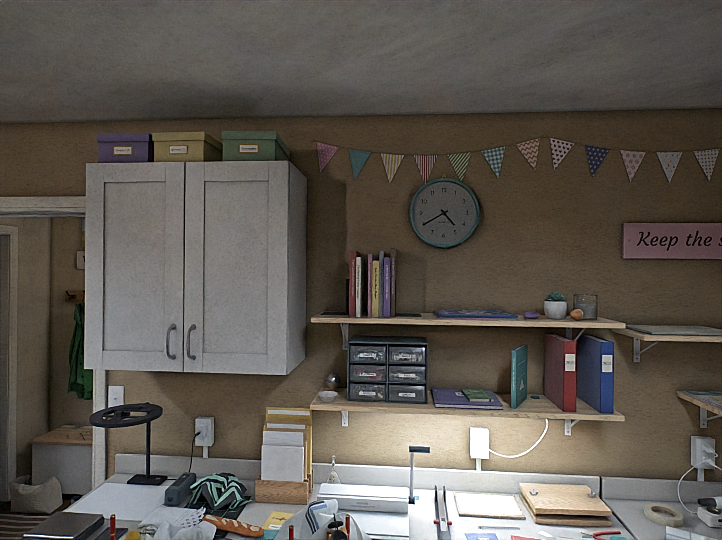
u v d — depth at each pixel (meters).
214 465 1.910
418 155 1.869
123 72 1.496
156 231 1.647
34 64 1.443
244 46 1.314
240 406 1.939
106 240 1.664
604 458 1.805
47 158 2.018
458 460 1.857
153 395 1.974
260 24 1.195
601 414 1.576
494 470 1.844
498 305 1.842
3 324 3.463
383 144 1.884
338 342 1.901
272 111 1.852
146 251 1.650
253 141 1.624
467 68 1.443
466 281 1.854
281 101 1.741
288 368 1.619
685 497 1.743
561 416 1.579
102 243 1.657
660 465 1.786
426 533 1.525
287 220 1.595
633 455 1.795
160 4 1.109
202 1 1.095
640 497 1.757
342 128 1.900
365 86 1.592
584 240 1.812
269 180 1.601
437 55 1.358
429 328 1.867
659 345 1.787
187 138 1.639
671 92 1.620
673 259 1.782
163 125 1.970
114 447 1.990
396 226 1.879
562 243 1.820
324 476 1.868
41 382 3.790
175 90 1.643
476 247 1.850
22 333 3.594
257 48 1.325
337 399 1.729
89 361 1.661
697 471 1.774
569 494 1.687
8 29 1.232
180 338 1.630
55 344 3.873
